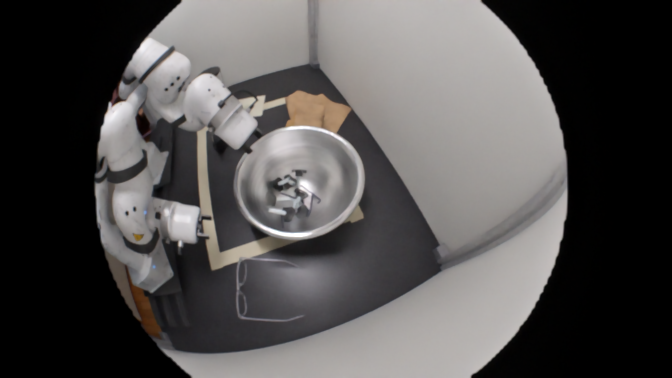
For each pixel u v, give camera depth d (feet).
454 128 1.108
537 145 0.573
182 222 1.071
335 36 2.006
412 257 1.565
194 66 2.080
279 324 1.289
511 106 0.660
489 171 0.945
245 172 1.509
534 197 0.610
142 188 0.779
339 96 2.479
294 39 2.446
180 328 1.130
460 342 0.262
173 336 1.055
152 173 1.659
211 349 1.093
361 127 2.221
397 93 1.507
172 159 1.984
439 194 1.455
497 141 0.829
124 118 0.506
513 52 0.466
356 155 1.512
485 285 0.488
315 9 2.055
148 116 2.119
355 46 1.748
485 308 0.334
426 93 1.216
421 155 1.521
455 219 1.346
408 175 1.785
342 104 2.402
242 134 1.194
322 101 2.344
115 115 0.440
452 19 0.706
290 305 1.370
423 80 1.187
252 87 2.588
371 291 1.437
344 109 2.306
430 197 1.575
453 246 1.432
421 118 1.367
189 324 1.137
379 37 1.373
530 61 0.360
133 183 0.705
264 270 1.491
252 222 1.251
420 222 1.713
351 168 1.580
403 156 1.762
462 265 1.120
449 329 0.364
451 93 1.017
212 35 1.850
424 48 1.035
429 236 1.650
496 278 0.466
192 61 2.000
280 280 1.461
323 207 1.716
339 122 2.206
